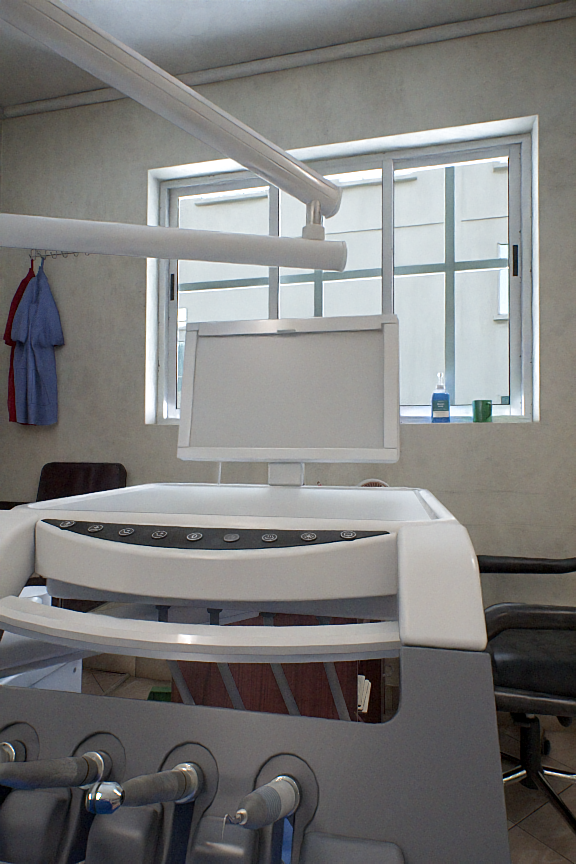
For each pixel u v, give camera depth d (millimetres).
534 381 2134
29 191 2678
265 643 373
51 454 2607
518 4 2049
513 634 1571
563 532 2022
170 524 487
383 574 439
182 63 2371
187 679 1362
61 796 348
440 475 2141
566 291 2041
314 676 1279
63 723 375
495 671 1397
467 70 2155
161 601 528
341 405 828
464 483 2117
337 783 330
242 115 2397
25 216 732
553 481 2036
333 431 823
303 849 303
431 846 307
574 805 1592
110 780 355
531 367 2176
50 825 331
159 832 335
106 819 326
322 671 1275
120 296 2532
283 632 385
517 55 2108
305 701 1283
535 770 1558
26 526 499
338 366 841
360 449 805
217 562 423
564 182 2053
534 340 2134
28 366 2496
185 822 358
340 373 838
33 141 2679
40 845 325
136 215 2521
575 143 2046
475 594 380
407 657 362
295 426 836
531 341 2179
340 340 848
